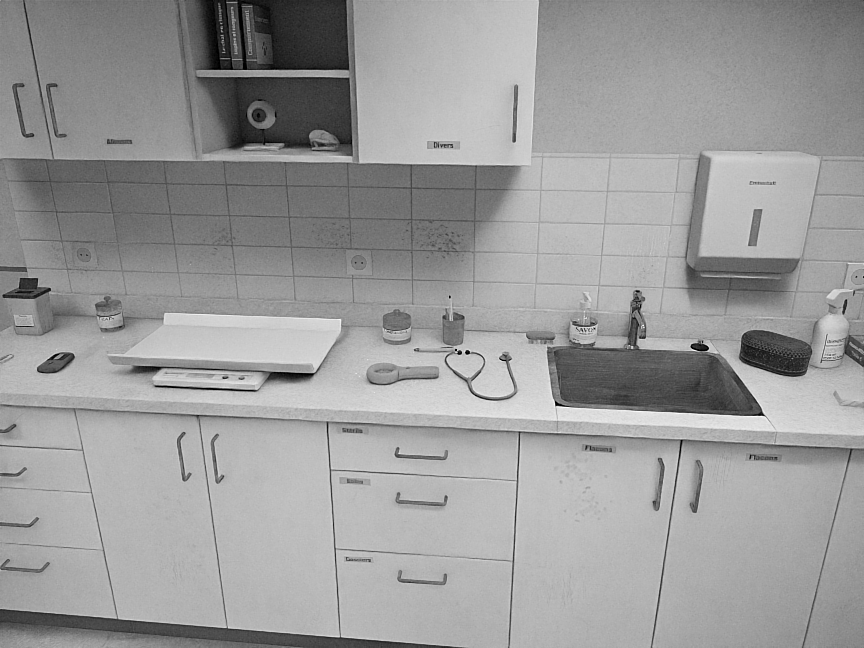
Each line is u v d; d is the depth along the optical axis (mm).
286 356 1933
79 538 1997
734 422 1668
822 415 1701
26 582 2079
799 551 1760
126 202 2232
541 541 1832
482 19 1630
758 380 1891
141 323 2312
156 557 1991
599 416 1696
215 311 2319
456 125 1721
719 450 1684
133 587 2041
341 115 2049
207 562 1978
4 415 1871
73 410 1842
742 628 1863
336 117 2053
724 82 1926
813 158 1851
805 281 2092
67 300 2364
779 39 1874
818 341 1953
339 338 2184
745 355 1996
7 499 1974
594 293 2174
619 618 1894
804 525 1732
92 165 2200
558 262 2152
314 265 2240
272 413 1757
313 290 2271
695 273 2119
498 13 1621
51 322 2247
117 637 2181
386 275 2226
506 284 2194
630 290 2159
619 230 2097
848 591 1786
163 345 2009
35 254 2331
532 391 1827
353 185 2134
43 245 2317
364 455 1796
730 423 1663
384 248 2195
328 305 2268
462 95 1694
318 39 1981
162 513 1933
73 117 1816
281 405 1751
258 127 1908
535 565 1861
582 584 1867
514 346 2122
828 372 1941
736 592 1824
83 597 2076
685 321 2160
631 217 2079
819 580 1787
